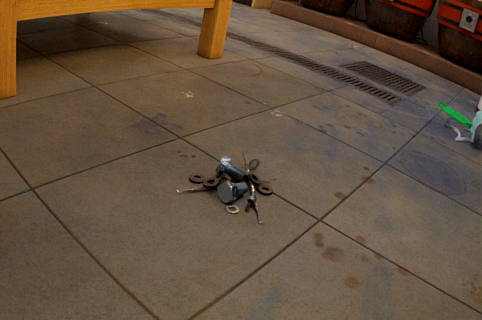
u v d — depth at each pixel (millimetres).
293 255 509
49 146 622
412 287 485
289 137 827
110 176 586
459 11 1777
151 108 827
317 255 517
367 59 1791
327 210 616
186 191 592
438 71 1939
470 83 1836
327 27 2291
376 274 500
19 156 578
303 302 438
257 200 606
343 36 2244
